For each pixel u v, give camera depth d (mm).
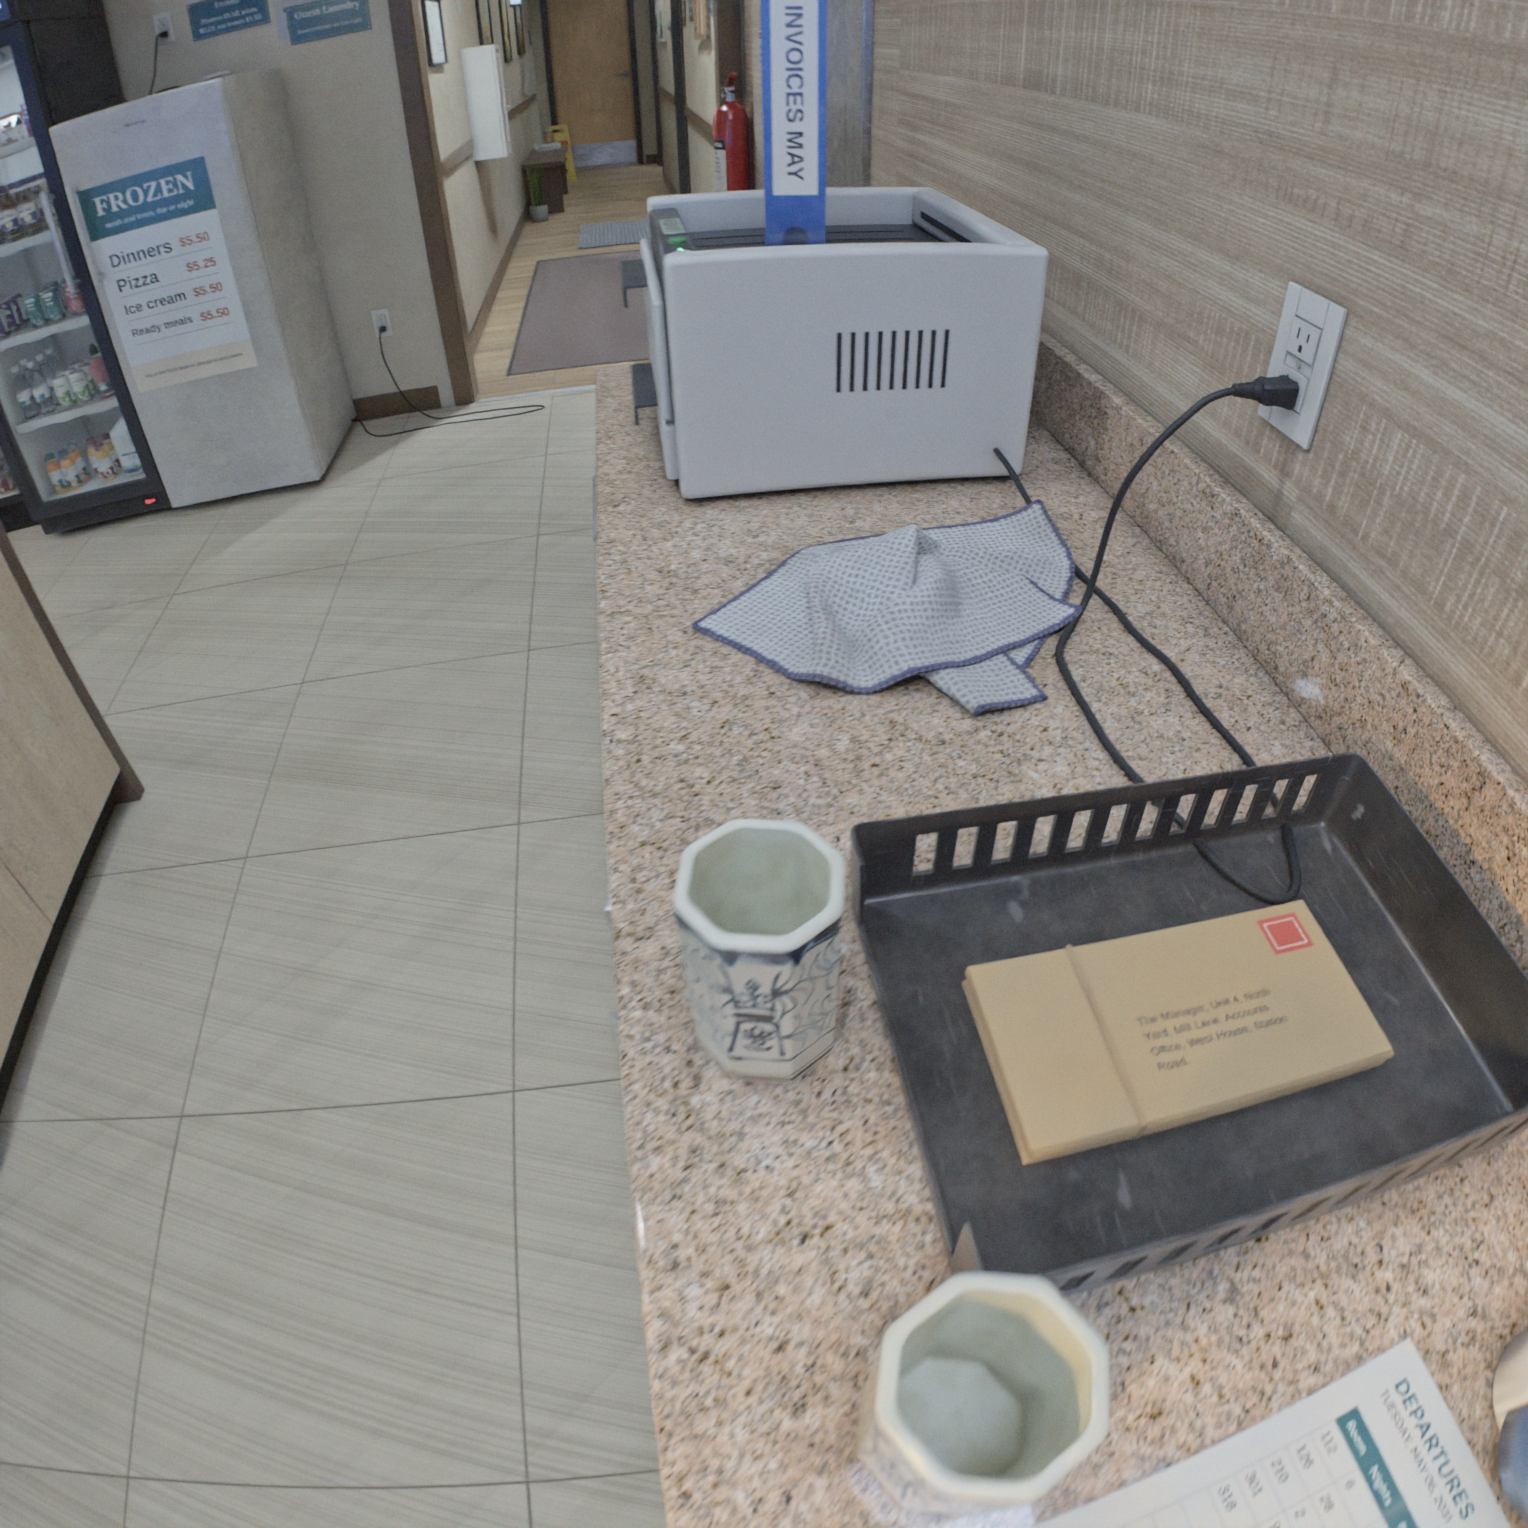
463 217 3936
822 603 726
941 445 902
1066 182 910
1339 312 557
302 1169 1302
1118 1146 427
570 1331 1145
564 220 6556
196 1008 1510
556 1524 953
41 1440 934
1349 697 608
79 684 1686
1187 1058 446
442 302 3237
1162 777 621
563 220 6559
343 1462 987
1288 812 567
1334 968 481
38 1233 1168
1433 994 477
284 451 2900
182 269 2390
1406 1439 308
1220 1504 302
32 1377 999
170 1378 1038
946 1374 346
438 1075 1436
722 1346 366
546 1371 1102
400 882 1735
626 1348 1130
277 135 2514
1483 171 402
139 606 2530
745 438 865
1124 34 718
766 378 825
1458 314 457
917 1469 235
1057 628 738
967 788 615
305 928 1650
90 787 1699
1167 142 709
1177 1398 339
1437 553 522
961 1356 346
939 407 872
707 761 637
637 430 1053
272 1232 1221
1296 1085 433
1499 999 430
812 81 670
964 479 949
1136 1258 340
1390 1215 389
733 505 907
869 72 1487
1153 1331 362
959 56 1101
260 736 2061
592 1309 1169
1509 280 411
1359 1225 387
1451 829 519
